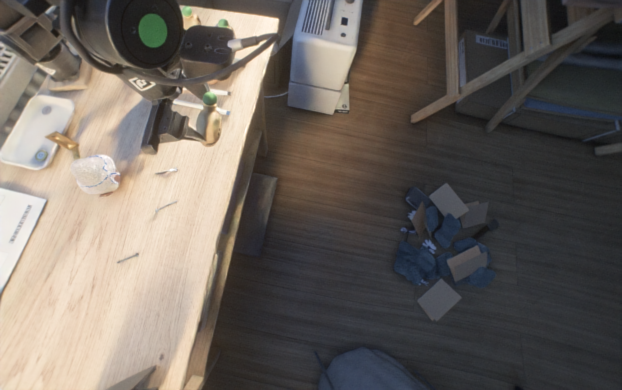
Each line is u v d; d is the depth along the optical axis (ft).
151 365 1.284
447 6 4.099
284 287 3.664
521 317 3.590
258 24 1.911
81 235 1.459
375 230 3.911
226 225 2.802
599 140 4.332
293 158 4.197
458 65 3.603
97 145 1.618
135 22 0.572
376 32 4.970
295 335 3.486
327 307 3.598
